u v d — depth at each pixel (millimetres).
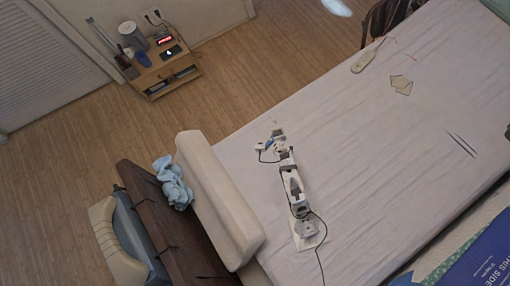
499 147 1327
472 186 1258
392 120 1397
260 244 1115
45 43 1886
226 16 2441
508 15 1453
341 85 1488
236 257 1146
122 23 1958
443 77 1488
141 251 892
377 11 1548
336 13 2603
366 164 1308
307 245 1163
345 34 2501
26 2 1672
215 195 1122
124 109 2240
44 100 2137
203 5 2249
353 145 1348
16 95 2005
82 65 2121
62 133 2166
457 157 1311
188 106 2239
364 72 1514
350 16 2585
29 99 2075
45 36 1853
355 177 1285
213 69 2378
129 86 2327
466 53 1507
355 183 1274
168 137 2134
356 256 1153
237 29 2550
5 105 2019
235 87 2302
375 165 1306
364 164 1309
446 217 1216
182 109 2229
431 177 1279
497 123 1375
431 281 1085
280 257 1158
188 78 2293
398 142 1350
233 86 2306
